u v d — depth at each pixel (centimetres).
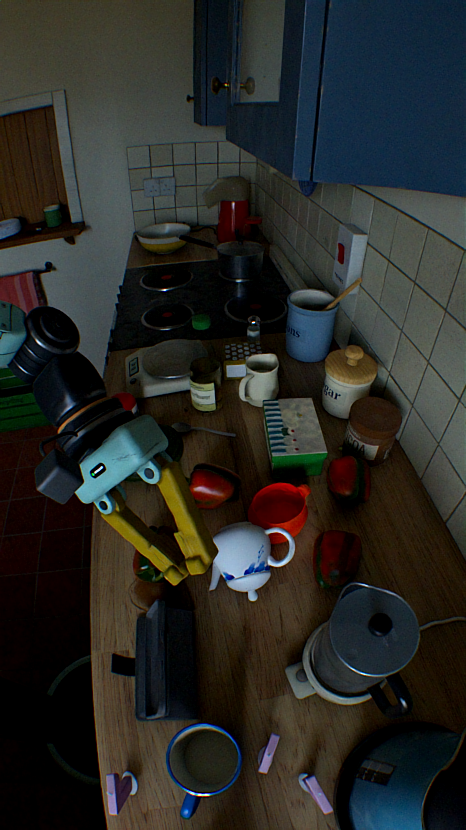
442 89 27.9
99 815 83.9
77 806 84.6
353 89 27.2
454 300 55.7
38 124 131.2
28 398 185.6
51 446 191.3
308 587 57.9
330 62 25.1
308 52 24.3
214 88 54.8
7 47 94.8
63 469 22.2
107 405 29.3
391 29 23.4
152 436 30.2
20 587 136.5
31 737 64.3
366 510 68.5
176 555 32.7
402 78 26.9
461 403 58.7
